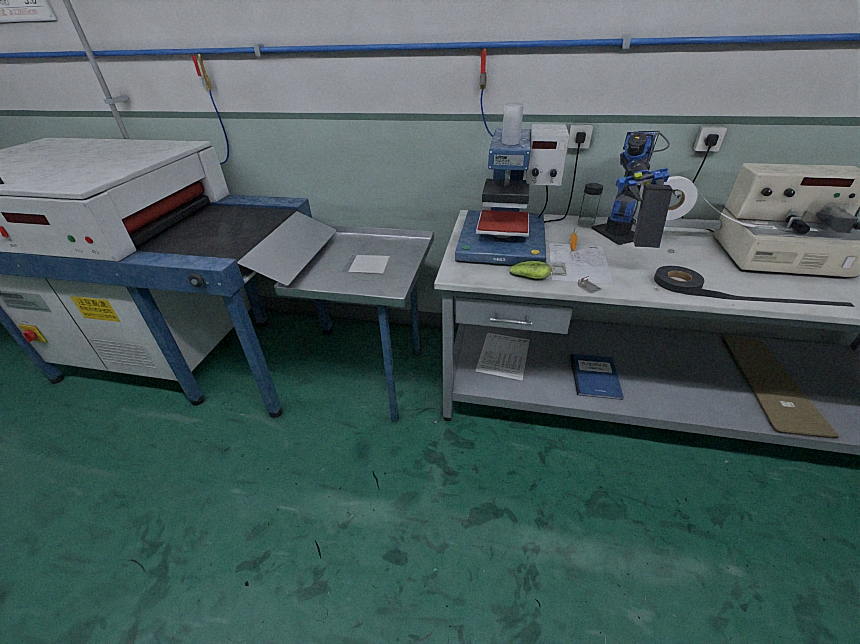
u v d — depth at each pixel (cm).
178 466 179.6
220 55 185.1
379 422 195.8
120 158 176.2
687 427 167.0
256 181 219.2
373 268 172.8
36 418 204.0
